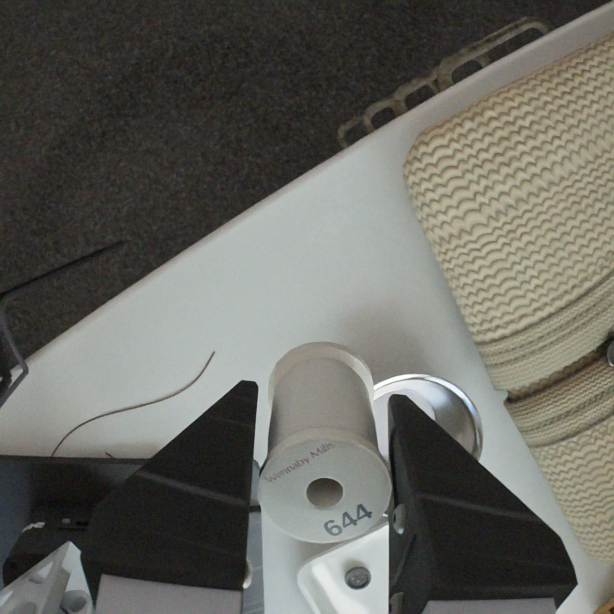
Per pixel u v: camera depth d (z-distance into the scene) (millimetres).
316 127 1211
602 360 322
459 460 136
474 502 123
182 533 107
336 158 342
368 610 388
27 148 1169
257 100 1193
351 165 342
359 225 348
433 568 106
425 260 354
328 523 140
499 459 378
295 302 352
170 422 358
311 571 378
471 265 313
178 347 351
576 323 318
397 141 342
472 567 106
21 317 1224
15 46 1129
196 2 1149
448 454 138
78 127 1172
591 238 308
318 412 143
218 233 343
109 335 347
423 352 363
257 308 351
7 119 1154
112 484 351
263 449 365
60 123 1167
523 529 117
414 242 352
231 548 105
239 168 1213
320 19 1174
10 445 352
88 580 103
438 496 124
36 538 310
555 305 315
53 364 347
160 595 100
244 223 343
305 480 136
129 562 100
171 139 1192
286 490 137
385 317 358
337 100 1205
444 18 1192
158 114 1182
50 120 1164
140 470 121
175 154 1198
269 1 1160
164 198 1210
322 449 133
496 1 1192
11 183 1177
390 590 133
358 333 358
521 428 348
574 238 306
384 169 344
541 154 297
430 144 299
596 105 299
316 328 355
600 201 306
